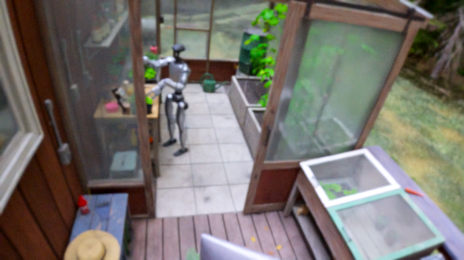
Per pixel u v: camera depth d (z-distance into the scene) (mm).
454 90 9545
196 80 4917
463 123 7167
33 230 1208
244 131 3707
